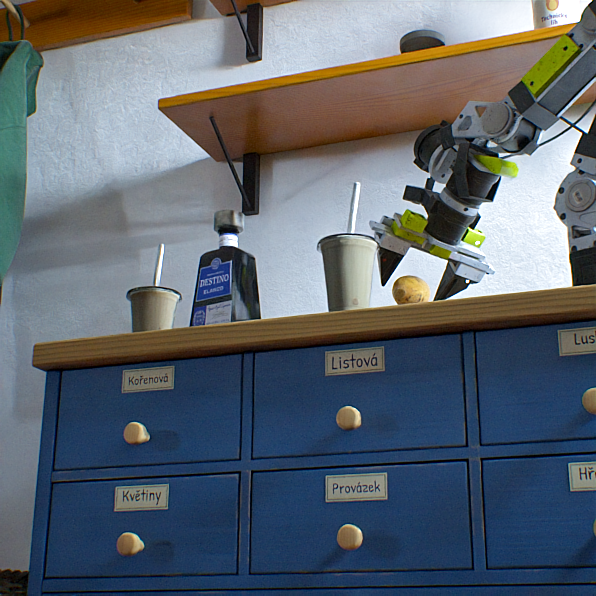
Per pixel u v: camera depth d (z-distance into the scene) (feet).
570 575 3.438
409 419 3.791
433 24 5.996
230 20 6.506
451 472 3.679
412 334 3.884
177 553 3.933
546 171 5.478
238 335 4.063
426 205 4.911
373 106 5.526
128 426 4.063
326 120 5.676
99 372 4.302
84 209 6.426
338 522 3.760
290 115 5.621
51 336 6.211
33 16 6.972
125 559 3.997
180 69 6.517
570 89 4.644
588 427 3.568
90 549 4.061
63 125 6.696
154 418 4.147
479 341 3.795
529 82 4.618
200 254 6.039
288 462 3.897
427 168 5.068
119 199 6.360
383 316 3.882
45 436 4.292
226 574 3.847
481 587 3.522
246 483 3.928
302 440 3.906
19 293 6.392
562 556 3.466
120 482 4.109
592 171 4.279
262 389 4.028
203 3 6.622
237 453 3.979
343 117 5.644
